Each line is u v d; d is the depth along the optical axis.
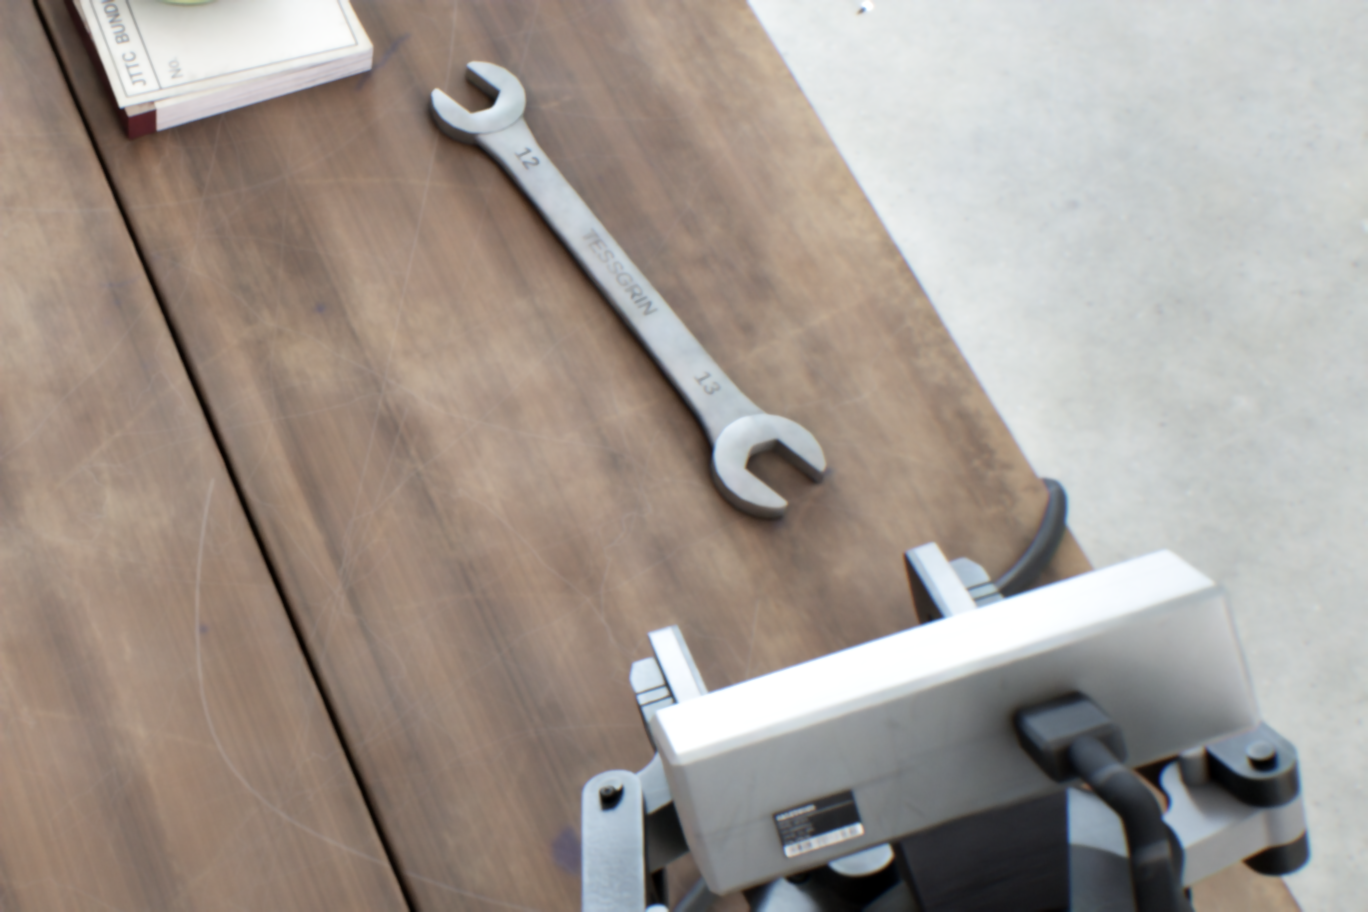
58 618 0.682
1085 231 1.720
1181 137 1.764
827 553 0.695
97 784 0.656
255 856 0.646
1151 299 1.691
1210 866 0.496
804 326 0.734
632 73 0.784
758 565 0.692
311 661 0.678
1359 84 1.791
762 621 0.683
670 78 0.783
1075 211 1.729
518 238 0.750
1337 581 1.579
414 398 0.720
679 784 0.429
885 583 0.690
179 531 0.697
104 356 0.727
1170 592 0.425
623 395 0.721
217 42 0.775
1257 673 1.544
